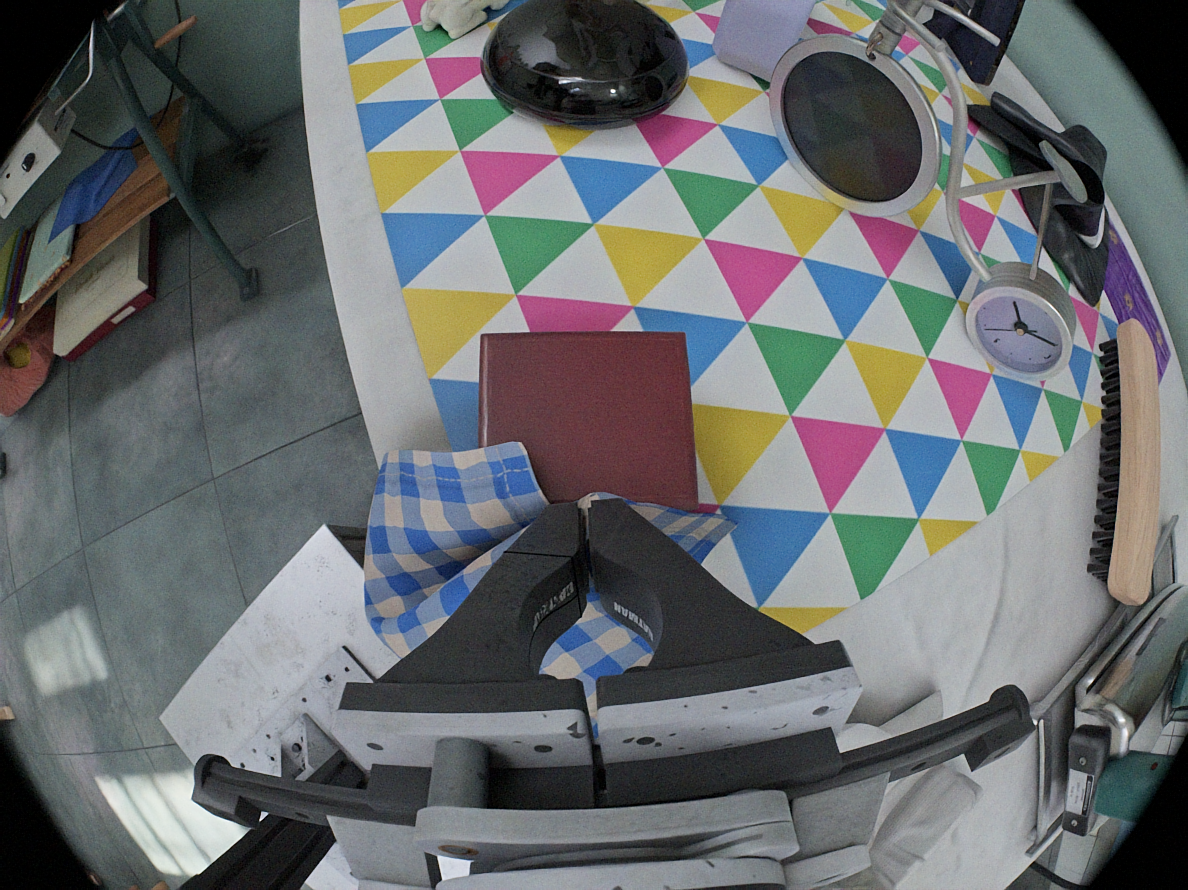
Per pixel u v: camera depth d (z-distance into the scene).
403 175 0.227
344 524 0.985
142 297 0.984
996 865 0.182
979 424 0.226
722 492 0.210
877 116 0.178
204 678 0.482
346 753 0.476
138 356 1.006
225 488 0.975
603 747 0.074
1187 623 0.150
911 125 0.167
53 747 0.750
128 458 0.961
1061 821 0.173
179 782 0.828
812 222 0.238
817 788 0.072
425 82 0.240
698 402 0.216
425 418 0.208
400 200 0.224
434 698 0.077
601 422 0.155
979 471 0.222
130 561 0.919
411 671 0.092
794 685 0.072
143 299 0.993
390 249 0.219
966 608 0.210
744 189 0.238
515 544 0.127
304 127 1.150
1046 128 0.234
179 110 0.762
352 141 0.231
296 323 1.049
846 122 0.195
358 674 0.494
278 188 1.109
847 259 0.236
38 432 0.937
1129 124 0.208
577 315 0.219
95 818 0.724
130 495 0.947
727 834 0.057
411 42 0.246
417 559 0.178
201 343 1.025
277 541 0.966
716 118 0.246
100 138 0.753
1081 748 0.155
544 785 0.074
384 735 0.071
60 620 0.855
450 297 0.217
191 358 1.017
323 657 0.503
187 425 0.990
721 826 0.056
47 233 0.653
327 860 0.444
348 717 0.073
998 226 0.255
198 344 1.024
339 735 0.072
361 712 0.074
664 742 0.074
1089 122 0.272
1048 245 0.248
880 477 0.217
